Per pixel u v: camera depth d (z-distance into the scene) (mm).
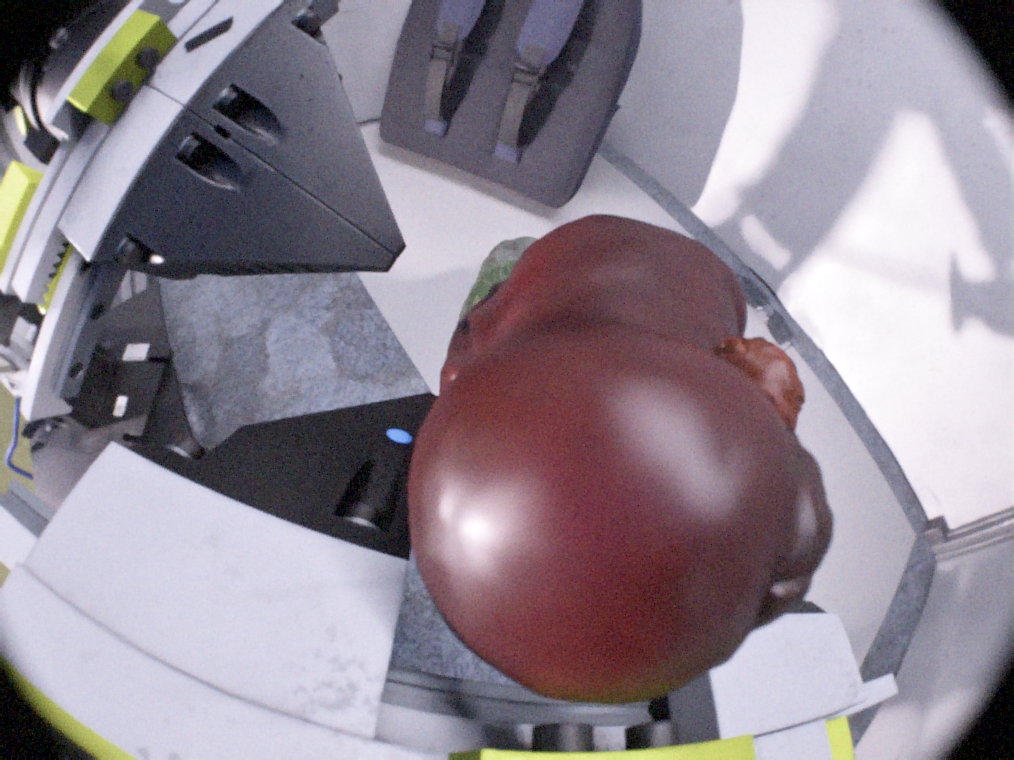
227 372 396
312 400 402
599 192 658
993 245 269
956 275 339
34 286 59
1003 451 327
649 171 728
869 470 499
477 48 437
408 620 324
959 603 328
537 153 506
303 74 72
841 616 380
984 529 349
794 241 560
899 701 293
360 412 79
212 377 389
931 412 442
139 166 61
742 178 579
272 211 80
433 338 462
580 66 414
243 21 60
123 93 53
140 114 59
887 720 282
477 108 491
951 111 239
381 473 64
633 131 704
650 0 500
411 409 91
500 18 401
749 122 513
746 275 640
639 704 51
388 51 557
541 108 465
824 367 579
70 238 59
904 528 461
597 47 393
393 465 66
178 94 60
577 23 379
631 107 675
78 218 59
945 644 295
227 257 78
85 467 269
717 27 447
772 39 395
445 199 578
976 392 359
